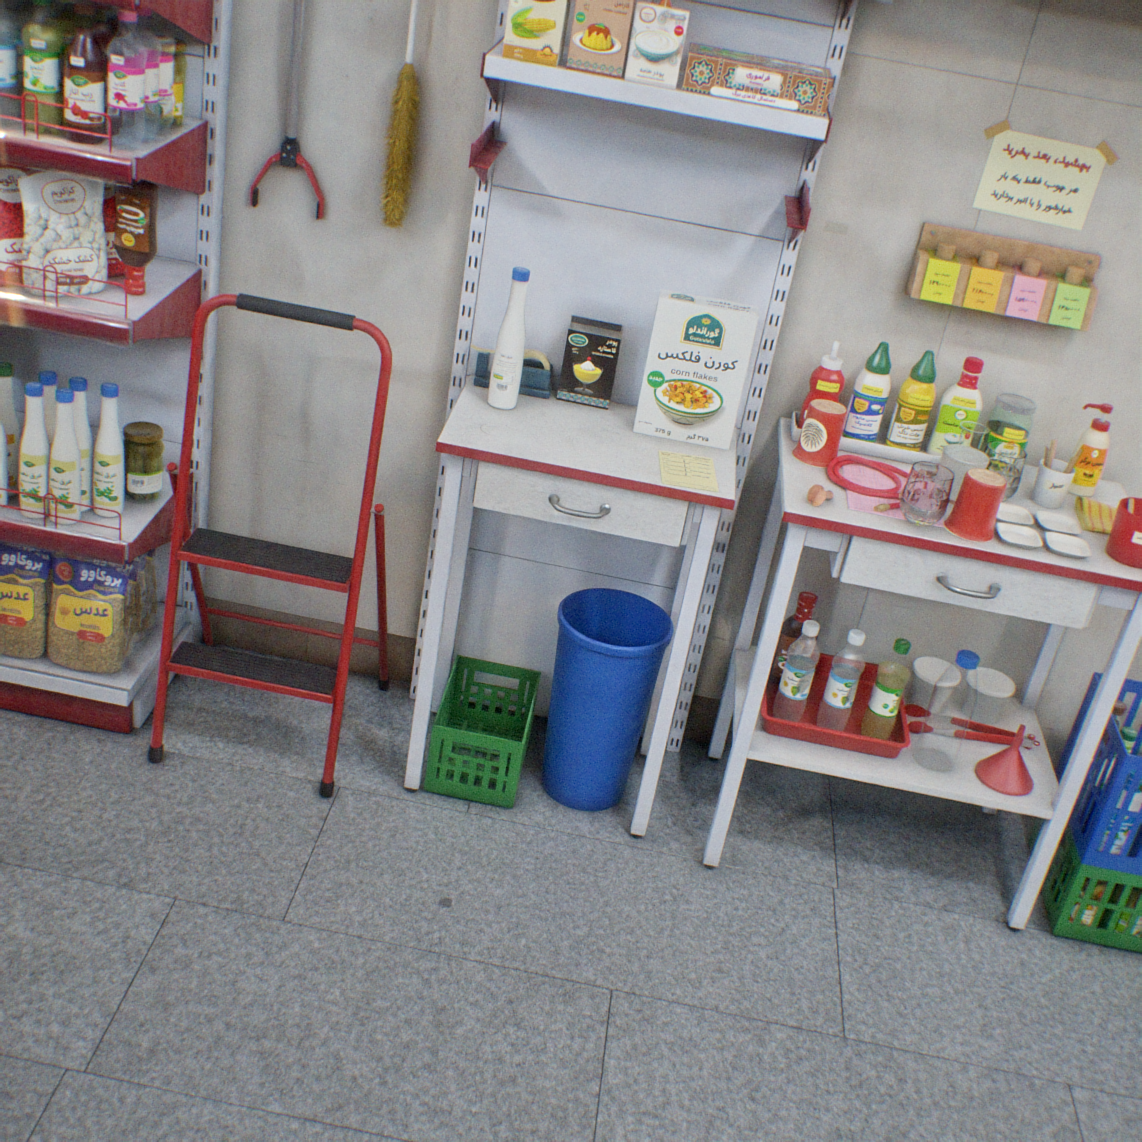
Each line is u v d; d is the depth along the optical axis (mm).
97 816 2803
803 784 3271
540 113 2699
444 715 3125
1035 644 3139
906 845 3134
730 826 3093
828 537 2595
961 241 2760
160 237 2895
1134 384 2857
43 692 3009
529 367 2860
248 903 2662
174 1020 2397
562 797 3058
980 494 2530
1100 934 2925
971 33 2604
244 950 2558
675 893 2876
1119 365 2844
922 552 2568
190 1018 2406
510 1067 2424
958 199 2737
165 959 2511
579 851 2942
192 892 2664
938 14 2596
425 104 2774
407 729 3213
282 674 2912
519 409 2817
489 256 2833
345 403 3074
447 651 3188
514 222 2797
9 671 2973
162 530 2985
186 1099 2265
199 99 2762
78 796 2845
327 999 2490
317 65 2765
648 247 2789
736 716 2915
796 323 2882
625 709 2934
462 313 2931
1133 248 2740
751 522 3088
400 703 3297
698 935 2780
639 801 2959
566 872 2879
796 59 2604
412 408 3061
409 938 2649
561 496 2657
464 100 2762
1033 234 2750
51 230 2587
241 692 3236
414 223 2881
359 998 2504
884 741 2837
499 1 2617
